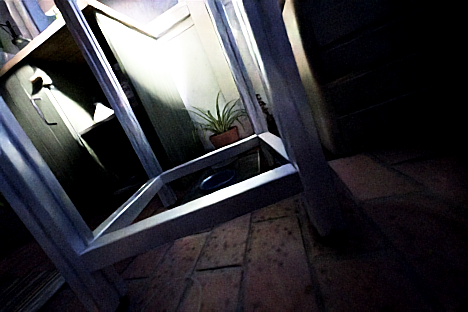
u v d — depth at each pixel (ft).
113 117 2.602
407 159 1.321
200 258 1.214
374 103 1.566
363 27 1.420
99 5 2.220
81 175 2.982
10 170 0.811
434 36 1.363
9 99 2.822
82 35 1.726
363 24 1.414
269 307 0.771
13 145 0.857
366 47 1.450
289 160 0.933
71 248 0.901
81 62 3.116
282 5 1.692
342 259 0.844
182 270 1.168
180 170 2.026
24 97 2.746
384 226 0.908
